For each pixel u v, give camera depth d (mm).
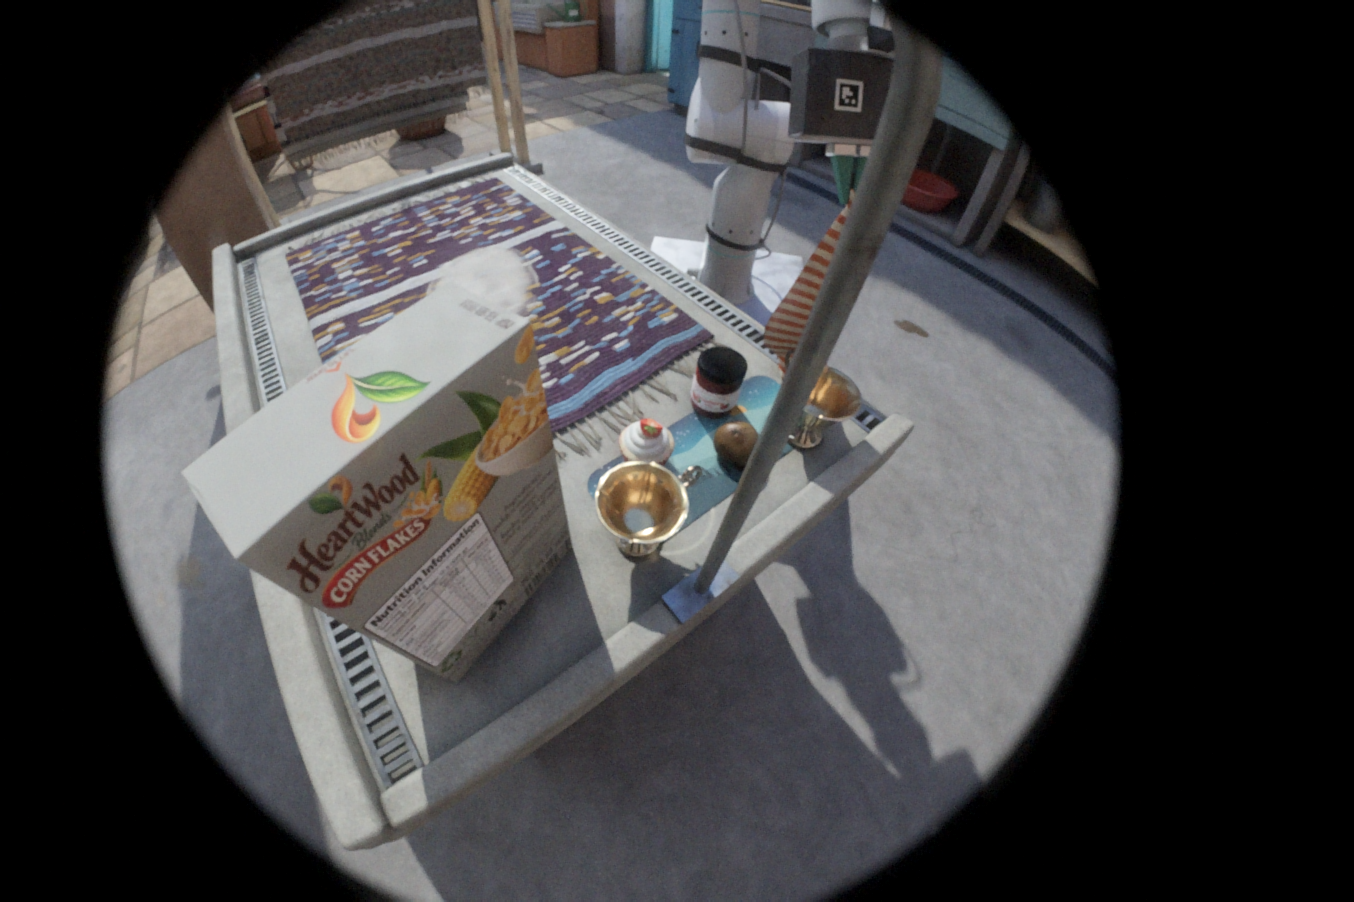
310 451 195
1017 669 861
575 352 692
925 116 110
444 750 380
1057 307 1720
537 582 466
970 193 2219
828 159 2507
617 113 3118
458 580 325
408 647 310
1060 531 1065
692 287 812
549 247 883
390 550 245
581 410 620
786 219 2079
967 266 1873
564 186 2299
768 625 958
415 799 335
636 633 423
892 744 799
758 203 886
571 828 733
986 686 848
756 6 654
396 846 699
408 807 331
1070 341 1568
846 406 537
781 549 507
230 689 850
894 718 829
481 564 343
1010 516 1102
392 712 398
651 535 467
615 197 2209
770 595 999
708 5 667
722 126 771
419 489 241
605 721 848
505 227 937
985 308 1678
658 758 806
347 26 1434
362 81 1632
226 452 196
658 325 731
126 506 1123
